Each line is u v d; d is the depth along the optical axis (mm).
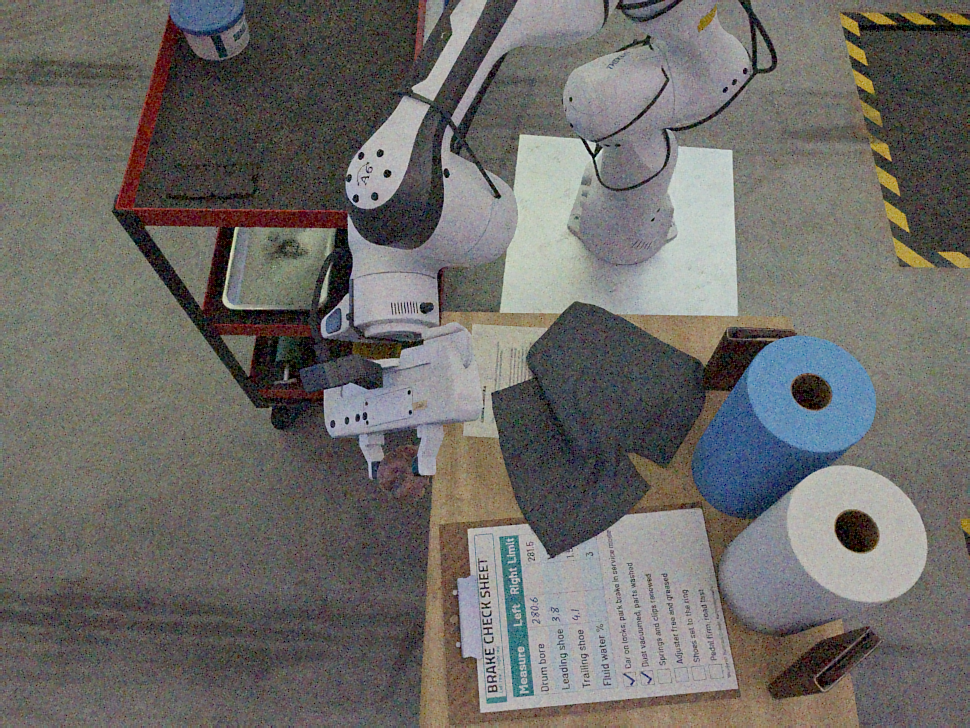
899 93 2456
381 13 1383
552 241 1360
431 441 739
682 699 910
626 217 1246
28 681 1715
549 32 683
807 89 2439
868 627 807
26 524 1865
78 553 1834
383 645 1742
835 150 2335
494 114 2403
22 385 2021
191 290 2140
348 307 784
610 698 909
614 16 2581
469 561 979
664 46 1029
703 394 1059
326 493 1893
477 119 2395
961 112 2421
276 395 1783
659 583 965
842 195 2264
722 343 964
